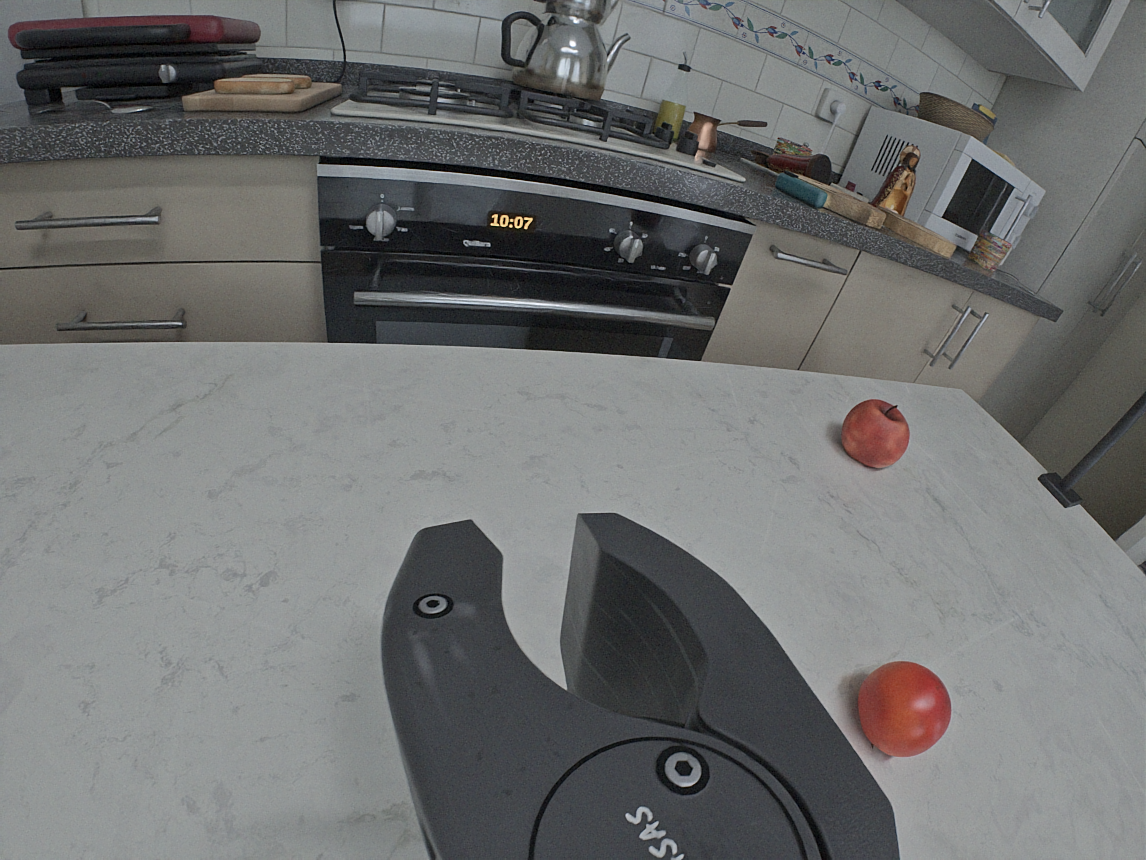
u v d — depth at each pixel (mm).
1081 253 1014
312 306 614
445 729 63
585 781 58
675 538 332
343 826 162
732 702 72
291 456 310
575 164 537
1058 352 1343
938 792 212
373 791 176
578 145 553
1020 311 997
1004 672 285
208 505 263
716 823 53
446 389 403
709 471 395
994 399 1424
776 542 348
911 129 973
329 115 467
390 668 73
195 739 168
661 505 354
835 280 798
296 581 244
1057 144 978
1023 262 1139
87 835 124
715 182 589
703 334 764
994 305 954
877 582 335
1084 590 378
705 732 69
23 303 464
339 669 215
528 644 251
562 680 239
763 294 786
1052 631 325
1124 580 407
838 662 275
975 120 899
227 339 606
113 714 162
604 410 428
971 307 938
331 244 527
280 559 251
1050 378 1456
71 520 223
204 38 473
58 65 417
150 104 456
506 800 54
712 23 908
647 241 629
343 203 498
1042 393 1518
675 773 60
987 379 1172
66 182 399
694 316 668
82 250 455
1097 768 225
